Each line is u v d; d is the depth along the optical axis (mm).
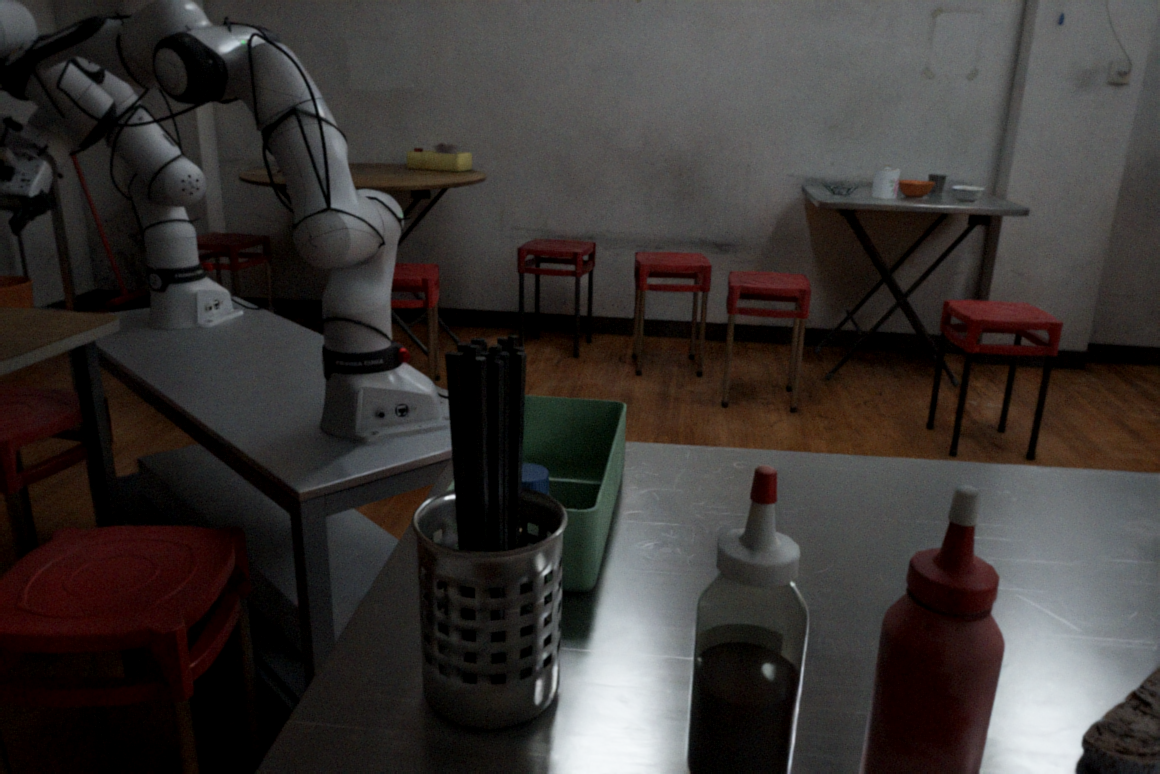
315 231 1324
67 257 3749
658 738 566
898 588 745
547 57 4011
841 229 4081
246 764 1569
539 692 572
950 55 3798
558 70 4022
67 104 1580
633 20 3916
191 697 1735
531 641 554
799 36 3851
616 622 688
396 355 1507
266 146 1397
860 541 822
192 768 1213
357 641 657
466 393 534
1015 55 3766
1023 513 885
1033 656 658
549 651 571
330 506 1328
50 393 1975
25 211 1510
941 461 1006
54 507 2482
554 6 3940
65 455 1854
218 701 1726
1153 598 739
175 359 1875
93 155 4429
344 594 1633
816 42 3850
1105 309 4041
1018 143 3734
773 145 4004
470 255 4342
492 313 4413
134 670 1697
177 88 1352
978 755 479
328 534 1847
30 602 1192
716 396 3518
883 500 906
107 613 1169
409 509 2524
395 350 1509
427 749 552
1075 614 713
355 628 673
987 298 3961
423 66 4092
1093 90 3636
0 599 1197
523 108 4094
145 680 1169
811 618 700
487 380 536
